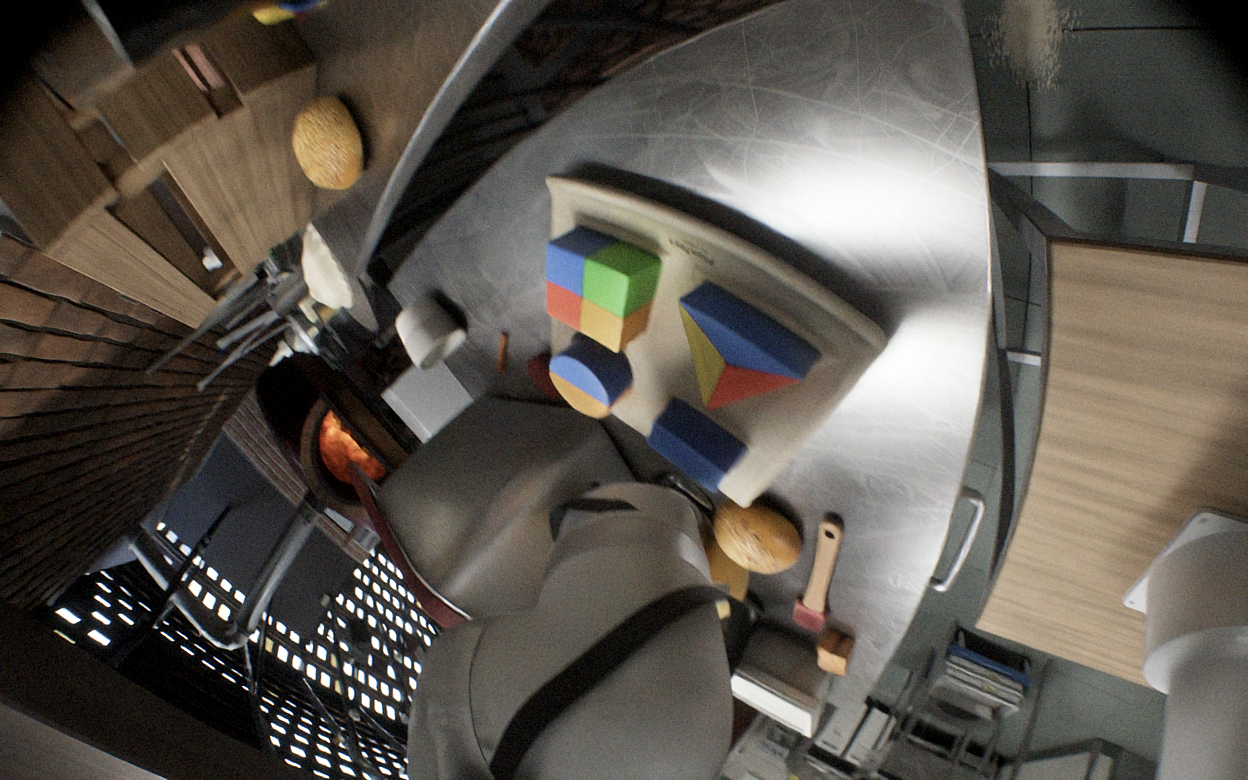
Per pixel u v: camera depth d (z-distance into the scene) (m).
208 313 0.177
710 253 0.133
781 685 0.440
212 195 0.071
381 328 0.525
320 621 4.072
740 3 0.089
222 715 1.151
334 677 4.229
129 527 0.954
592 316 0.176
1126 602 0.112
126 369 0.382
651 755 0.090
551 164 0.133
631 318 0.172
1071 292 0.069
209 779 0.403
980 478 0.871
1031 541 0.192
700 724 0.097
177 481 1.727
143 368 0.485
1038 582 0.204
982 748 2.206
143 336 0.388
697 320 0.142
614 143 0.109
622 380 0.228
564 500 0.333
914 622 1.745
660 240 0.142
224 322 0.937
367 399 2.318
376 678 5.123
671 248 0.144
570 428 0.332
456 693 0.111
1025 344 0.480
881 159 0.061
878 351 0.117
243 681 1.924
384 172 0.131
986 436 0.759
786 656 0.471
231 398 2.062
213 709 1.108
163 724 0.362
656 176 0.118
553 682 0.104
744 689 0.596
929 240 0.074
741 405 0.198
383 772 2.324
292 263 0.589
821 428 0.189
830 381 0.149
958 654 1.366
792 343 0.140
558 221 0.160
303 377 1.929
